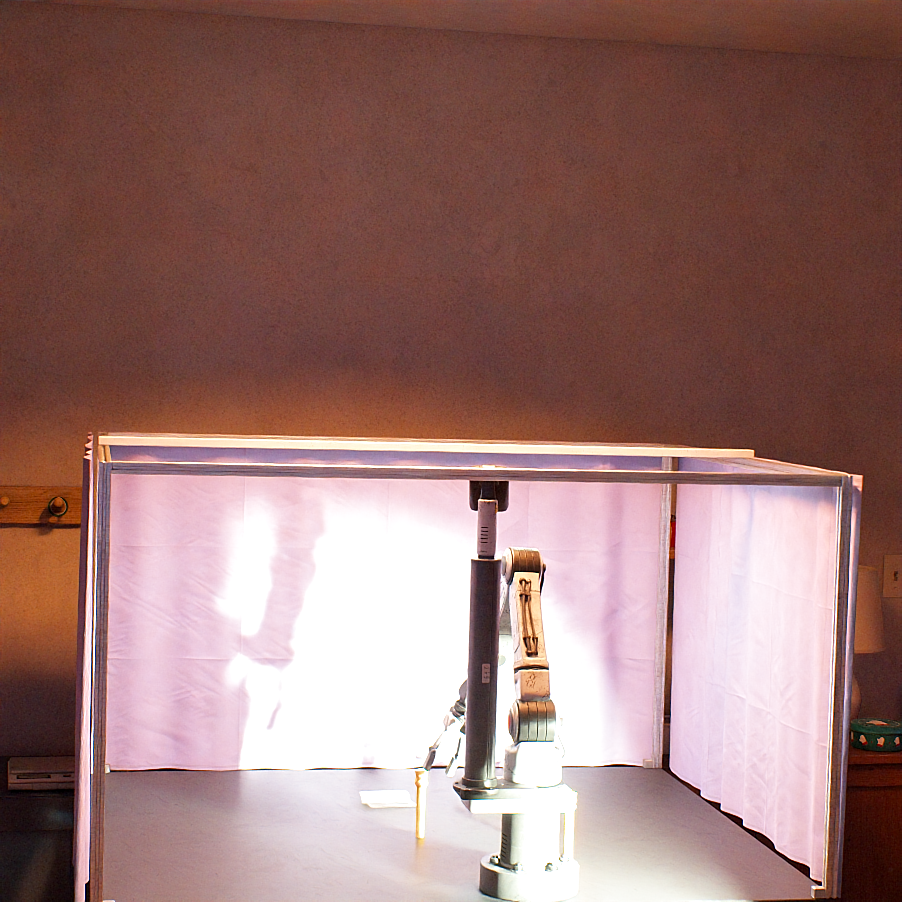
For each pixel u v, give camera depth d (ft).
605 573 14.401
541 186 16.222
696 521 13.941
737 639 13.051
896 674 17.183
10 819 14.018
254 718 14.023
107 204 15.443
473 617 10.747
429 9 15.060
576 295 16.341
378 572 14.157
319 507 14.024
